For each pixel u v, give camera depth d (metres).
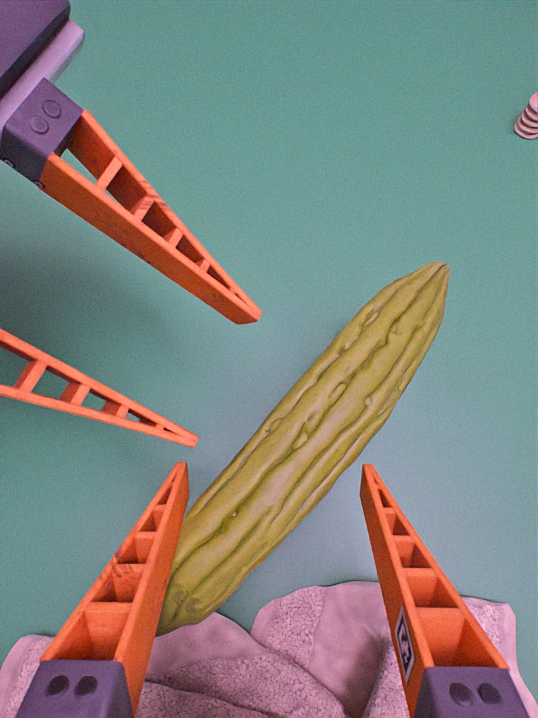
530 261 0.312
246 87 0.373
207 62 0.383
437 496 0.261
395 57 0.381
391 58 0.381
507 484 0.262
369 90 0.369
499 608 0.232
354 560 0.250
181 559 0.159
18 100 0.124
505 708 0.094
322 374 0.173
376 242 0.320
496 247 0.317
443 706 0.095
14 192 0.340
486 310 0.300
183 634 0.216
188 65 0.382
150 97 0.371
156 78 0.378
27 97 0.119
